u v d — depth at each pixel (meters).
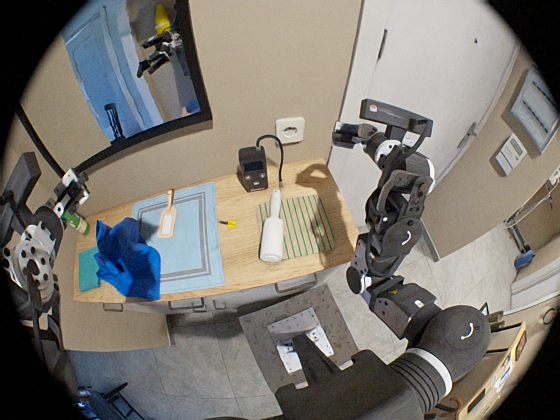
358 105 0.470
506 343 0.396
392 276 0.292
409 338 0.185
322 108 0.476
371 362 0.160
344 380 0.146
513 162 0.462
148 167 0.469
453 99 0.478
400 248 0.240
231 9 0.202
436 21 0.203
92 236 0.468
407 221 0.214
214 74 0.321
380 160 0.263
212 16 0.204
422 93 0.458
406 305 0.207
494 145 0.607
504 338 0.470
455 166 0.994
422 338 0.154
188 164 0.519
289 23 0.256
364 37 0.286
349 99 0.447
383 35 0.278
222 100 0.384
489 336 0.085
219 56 0.289
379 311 0.264
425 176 0.191
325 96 0.443
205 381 0.875
